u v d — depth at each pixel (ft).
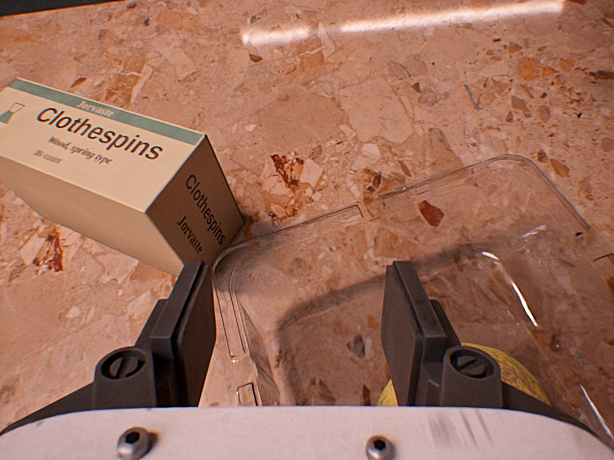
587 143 0.981
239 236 0.963
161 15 1.518
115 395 0.293
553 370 0.730
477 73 1.153
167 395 0.333
